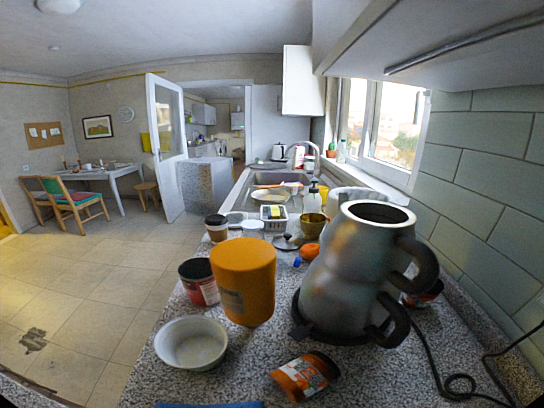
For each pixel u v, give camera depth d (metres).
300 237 0.669
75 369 0.594
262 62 2.322
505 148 0.274
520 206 0.249
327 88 1.481
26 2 0.454
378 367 0.236
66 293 1.128
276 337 0.312
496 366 0.174
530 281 0.204
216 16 1.242
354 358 0.260
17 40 0.821
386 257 0.228
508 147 0.267
